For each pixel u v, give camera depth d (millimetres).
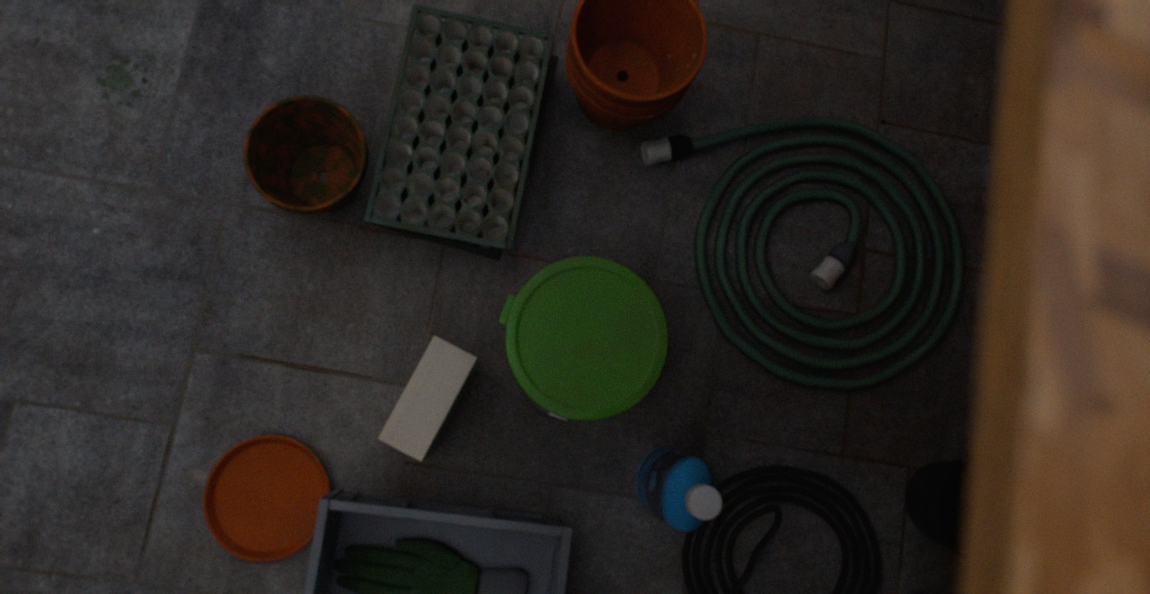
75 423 1041
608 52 1115
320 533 938
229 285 1085
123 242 1080
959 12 1261
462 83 1073
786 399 1142
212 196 1100
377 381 1088
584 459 1101
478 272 1123
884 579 1119
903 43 1242
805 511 1122
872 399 1155
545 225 1143
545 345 964
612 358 970
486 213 1121
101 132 1098
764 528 1112
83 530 1023
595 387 963
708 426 1126
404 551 1033
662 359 973
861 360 1144
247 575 1035
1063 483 162
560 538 980
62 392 1044
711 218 1156
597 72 1109
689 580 1083
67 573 1015
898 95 1229
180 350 1067
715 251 1150
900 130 1221
